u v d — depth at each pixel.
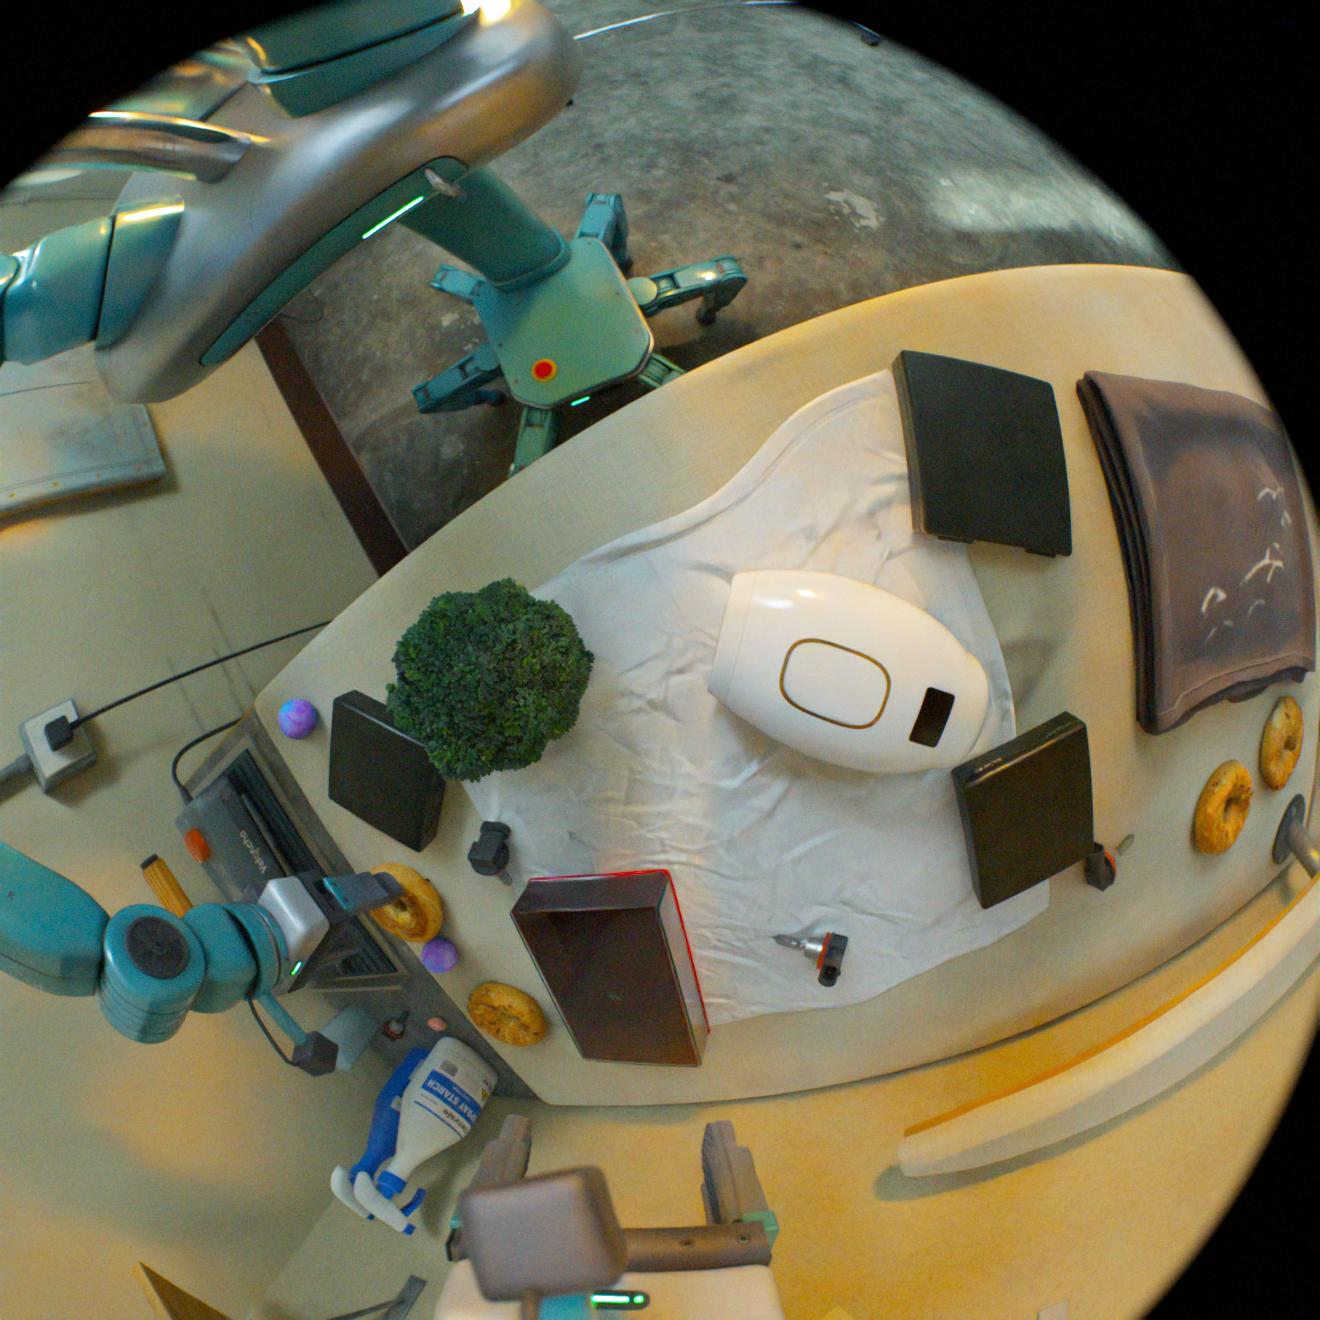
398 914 0.486
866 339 0.184
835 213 0.535
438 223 0.431
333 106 0.081
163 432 0.711
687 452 0.257
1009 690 0.236
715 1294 0.085
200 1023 0.554
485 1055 0.625
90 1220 0.259
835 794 0.310
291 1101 0.613
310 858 0.553
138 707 0.620
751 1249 0.102
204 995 0.256
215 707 0.743
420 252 0.878
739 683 0.257
